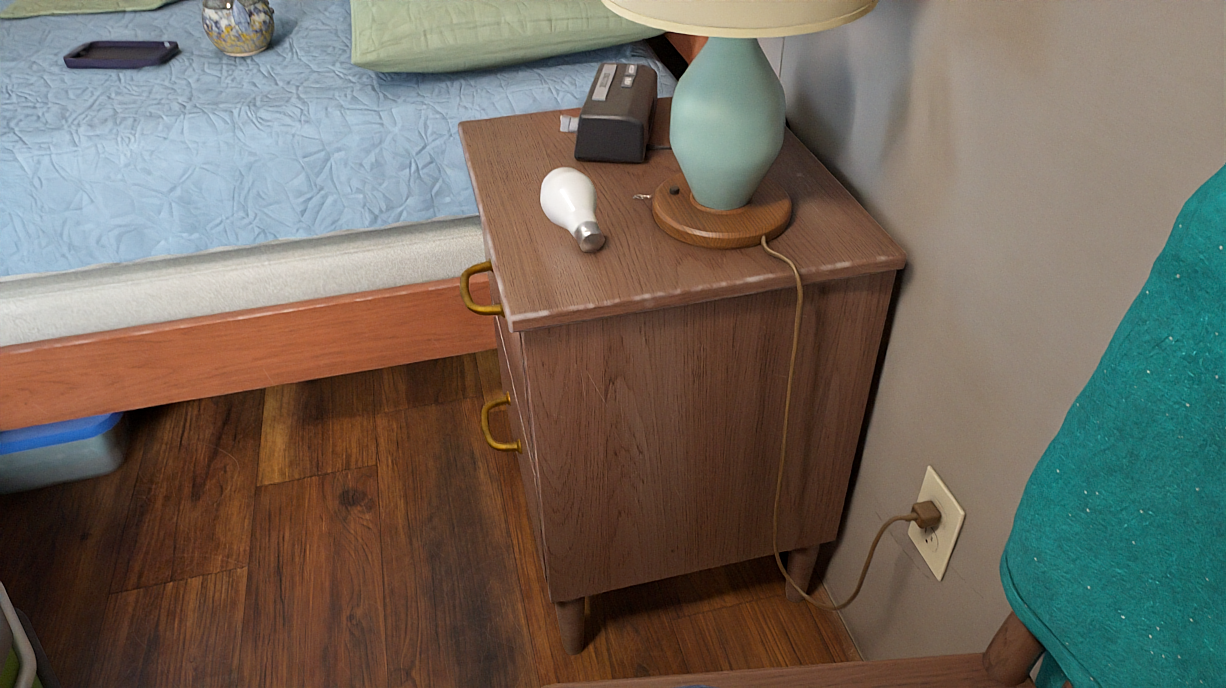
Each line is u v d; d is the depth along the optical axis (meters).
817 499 1.105
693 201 0.913
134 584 1.314
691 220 0.888
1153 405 0.495
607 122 0.990
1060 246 0.684
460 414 1.593
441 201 1.276
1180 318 0.477
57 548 1.369
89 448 1.485
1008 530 0.815
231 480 1.476
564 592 1.093
